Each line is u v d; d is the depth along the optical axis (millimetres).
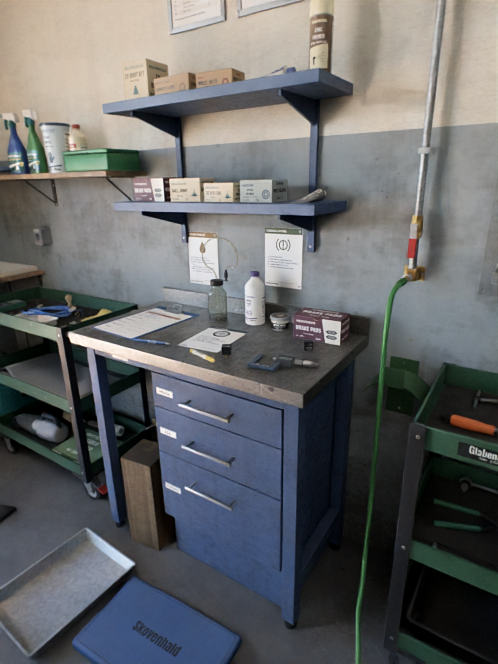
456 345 1301
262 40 1358
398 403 1454
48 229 2240
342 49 1240
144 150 1748
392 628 1174
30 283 2499
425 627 1181
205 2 1421
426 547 1052
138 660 1283
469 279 1230
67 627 1400
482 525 1182
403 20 1139
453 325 1289
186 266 1803
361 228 1357
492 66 1065
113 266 2057
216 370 1194
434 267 1272
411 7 1121
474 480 1327
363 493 1641
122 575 1550
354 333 1451
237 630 1398
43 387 2029
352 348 1328
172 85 1372
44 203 2211
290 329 1508
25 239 2398
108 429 1668
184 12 1473
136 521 1702
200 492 1395
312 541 1481
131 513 1700
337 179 1354
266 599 1499
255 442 1243
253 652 1332
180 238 1777
